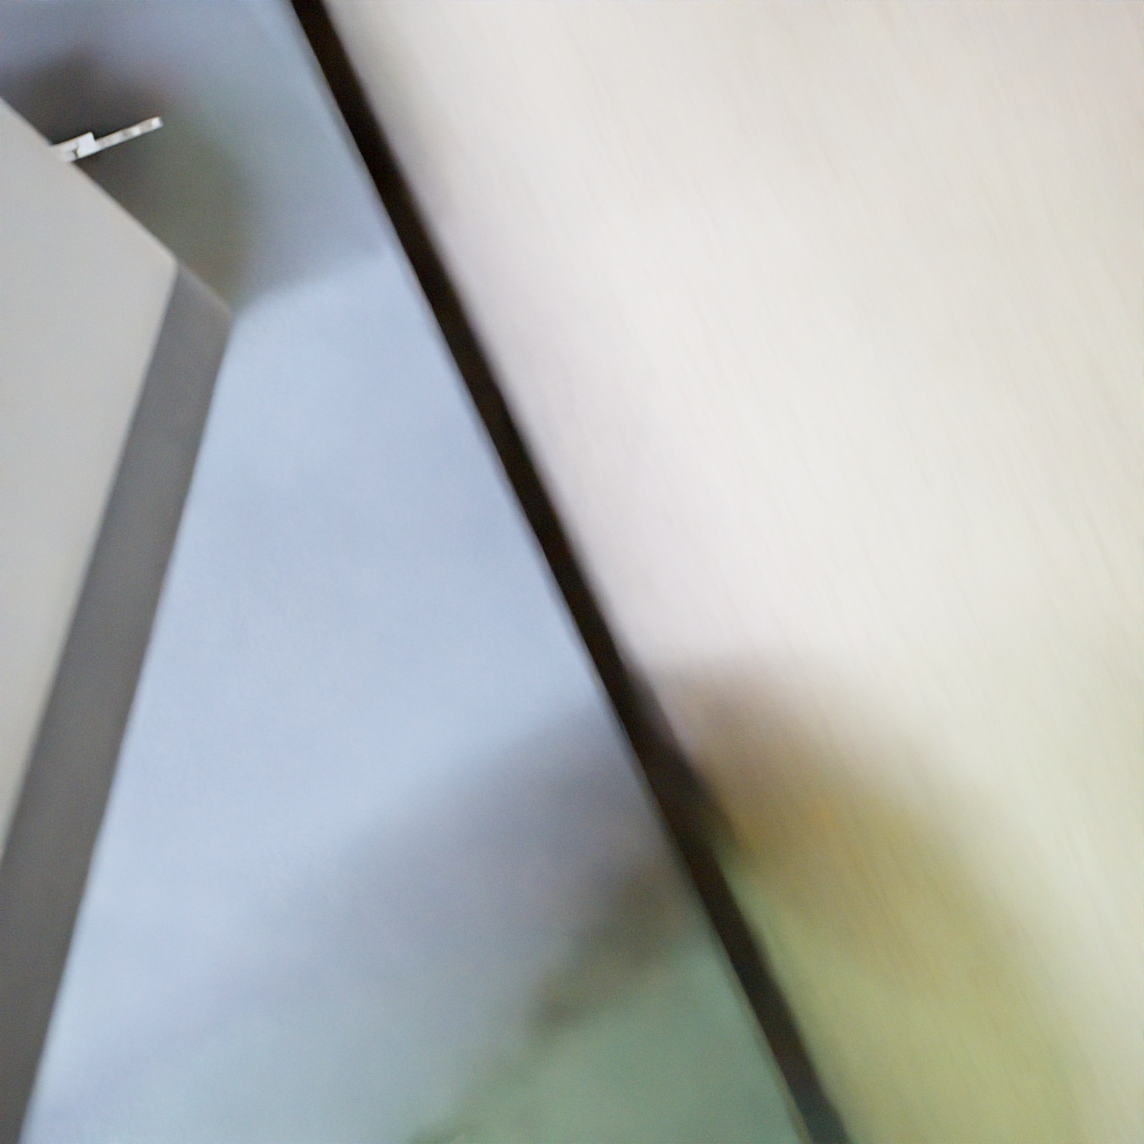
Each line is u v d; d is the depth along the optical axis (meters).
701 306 0.343
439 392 0.396
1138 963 0.325
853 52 0.283
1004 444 0.294
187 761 0.386
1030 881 0.340
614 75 0.333
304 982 0.393
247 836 0.389
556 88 0.349
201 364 0.058
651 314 0.357
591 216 0.358
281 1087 0.393
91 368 0.055
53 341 0.054
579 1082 0.409
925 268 0.291
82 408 0.053
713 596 0.384
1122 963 0.329
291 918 0.392
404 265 0.393
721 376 0.347
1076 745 0.313
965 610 0.320
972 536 0.310
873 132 0.287
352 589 0.393
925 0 0.267
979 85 0.266
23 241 0.056
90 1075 0.383
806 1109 0.454
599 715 0.407
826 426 0.329
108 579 0.050
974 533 0.310
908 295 0.297
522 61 0.354
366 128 0.414
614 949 0.410
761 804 0.406
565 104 0.349
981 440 0.298
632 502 0.393
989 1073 0.380
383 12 0.386
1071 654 0.303
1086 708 0.306
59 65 0.374
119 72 0.377
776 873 0.414
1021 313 0.279
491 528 0.399
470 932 0.402
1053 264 0.269
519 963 0.405
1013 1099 0.377
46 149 0.059
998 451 0.296
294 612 0.390
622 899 0.410
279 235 0.386
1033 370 0.282
